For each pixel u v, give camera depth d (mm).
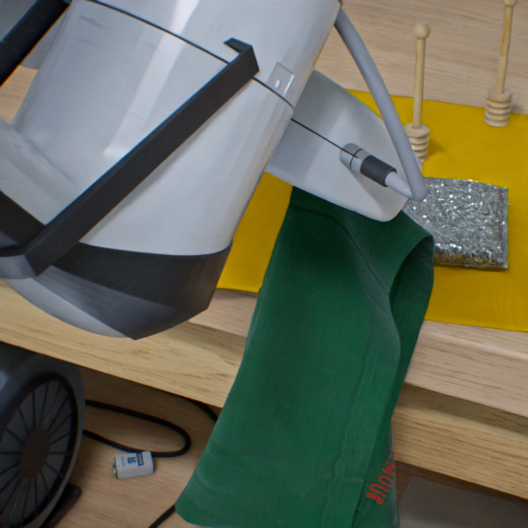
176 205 481
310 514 895
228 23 474
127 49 473
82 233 452
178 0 471
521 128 1039
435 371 847
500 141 1022
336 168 634
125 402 1733
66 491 1579
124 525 1555
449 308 846
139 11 473
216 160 486
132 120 472
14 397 1398
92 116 474
